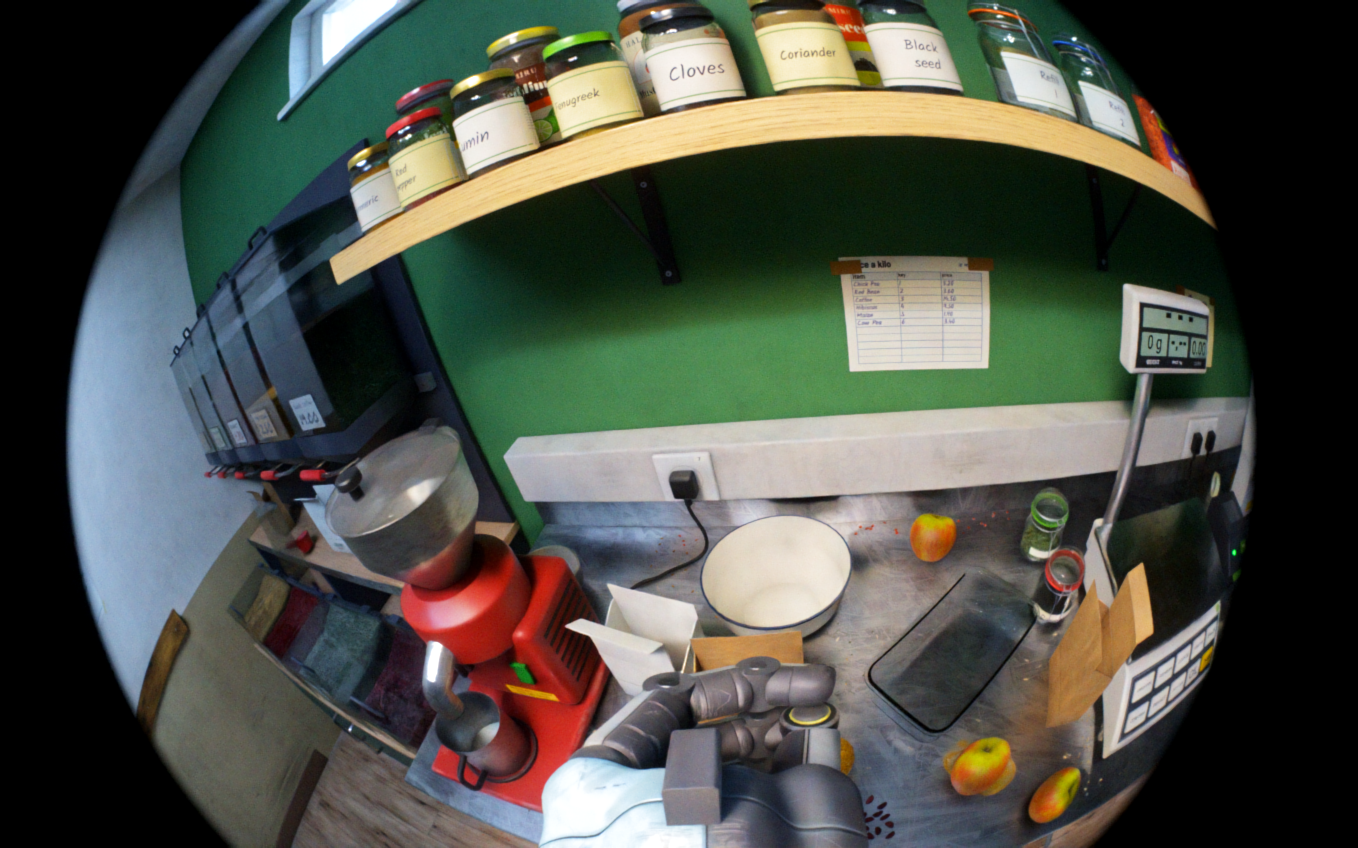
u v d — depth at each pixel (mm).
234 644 1106
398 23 458
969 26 304
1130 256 385
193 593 967
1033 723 374
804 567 705
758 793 115
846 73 284
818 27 258
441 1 433
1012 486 656
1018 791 302
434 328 810
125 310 619
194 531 1037
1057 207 418
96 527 452
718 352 705
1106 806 382
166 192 657
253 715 1061
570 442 828
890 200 515
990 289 531
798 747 177
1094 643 302
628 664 555
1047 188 410
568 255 676
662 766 182
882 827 358
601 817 119
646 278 669
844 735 488
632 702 192
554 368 793
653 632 602
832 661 586
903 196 506
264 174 680
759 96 484
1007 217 464
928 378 633
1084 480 598
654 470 775
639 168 571
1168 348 297
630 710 183
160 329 856
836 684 555
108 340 536
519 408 860
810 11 252
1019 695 421
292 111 575
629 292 688
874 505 753
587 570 852
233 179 697
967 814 318
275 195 711
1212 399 363
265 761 998
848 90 295
